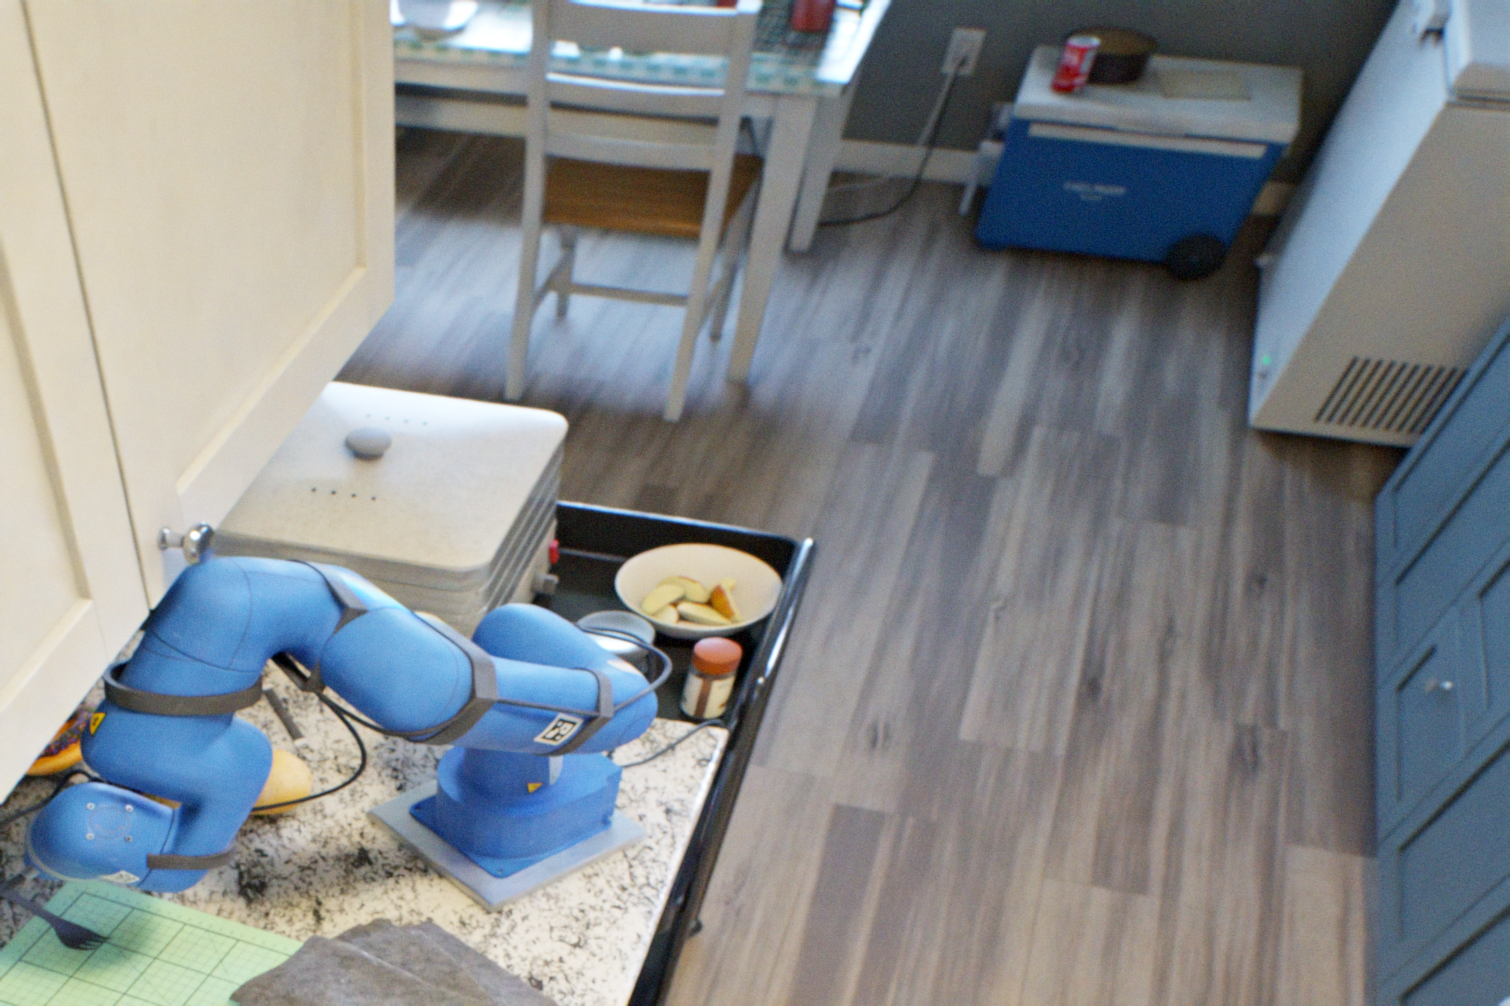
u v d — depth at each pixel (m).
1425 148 2.760
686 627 1.689
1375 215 2.883
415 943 1.310
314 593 1.008
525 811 1.323
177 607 0.983
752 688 1.556
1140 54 3.508
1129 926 2.474
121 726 1.034
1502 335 2.684
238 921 1.361
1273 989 2.389
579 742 1.112
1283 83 3.569
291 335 1.025
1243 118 3.455
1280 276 3.506
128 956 1.334
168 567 0.941
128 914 1.365
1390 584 2.807
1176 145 3.531
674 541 1.817
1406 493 2.913
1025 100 3.536
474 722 1.025
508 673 1.023
